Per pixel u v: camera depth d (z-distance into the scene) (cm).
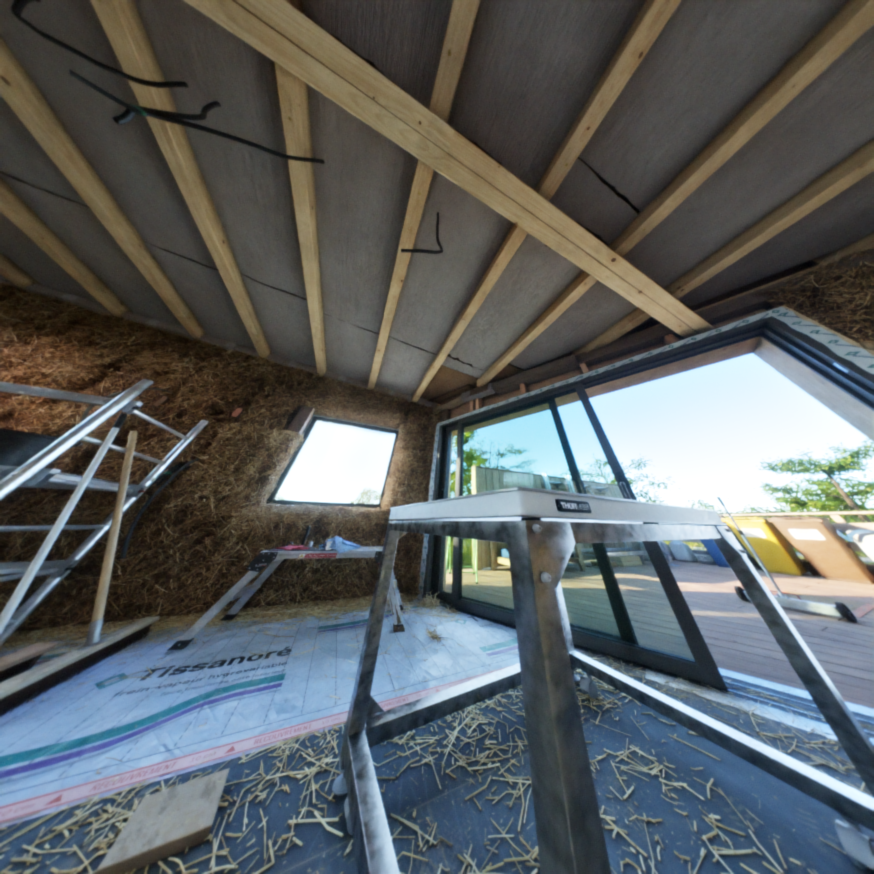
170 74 95.7
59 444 101.0
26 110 102.8
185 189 123.2
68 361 174.9
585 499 40.7
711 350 153.3
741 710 74.8
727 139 93.6
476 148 89.3
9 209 139.7
